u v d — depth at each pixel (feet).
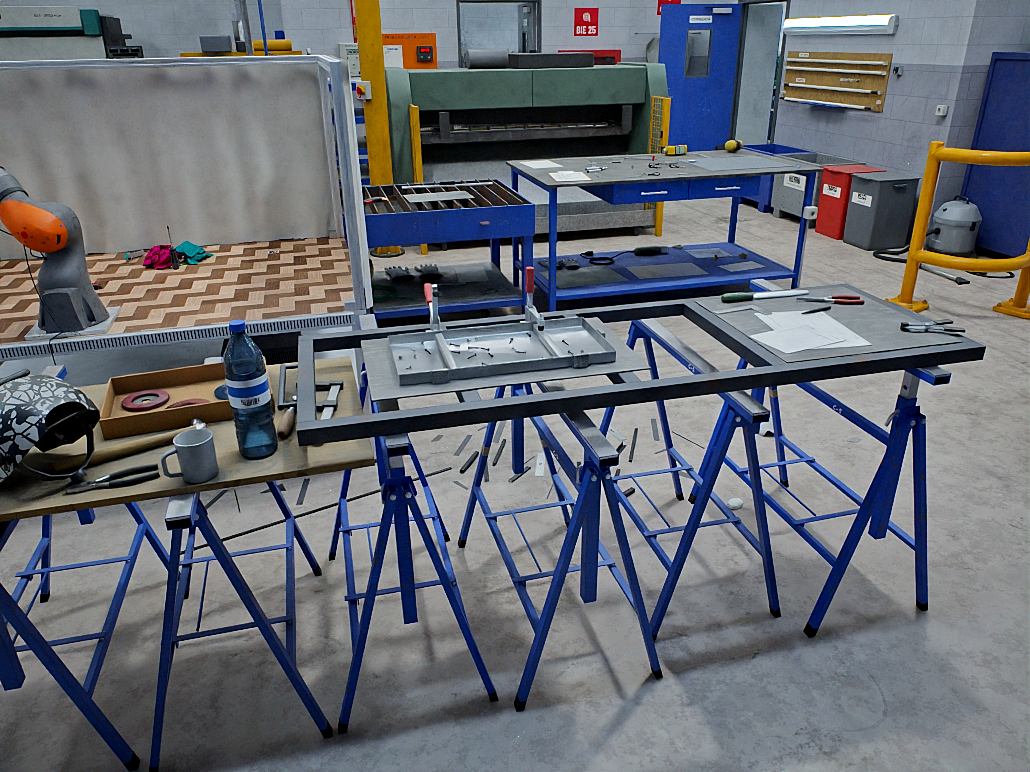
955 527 9.347
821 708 6.862
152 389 6.833
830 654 7.459
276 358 11.956
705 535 9.262
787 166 16.292
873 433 7.378
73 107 11.839
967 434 11.507
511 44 41.734
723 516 9.623
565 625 7.873
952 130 20.086
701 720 6.759
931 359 6.619
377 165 20.337
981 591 8.270
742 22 28.944
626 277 16.934
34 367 12.314
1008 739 6.532
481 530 9.412
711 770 6.296
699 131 30.309
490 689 6.910
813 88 25.106
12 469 5.045
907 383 6.852
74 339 9.088
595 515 6.356
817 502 9.885
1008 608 8.021
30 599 8.333
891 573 8.566
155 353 12.806
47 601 8.301
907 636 7.668
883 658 7.402
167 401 6.599
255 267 11.849
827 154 24.883
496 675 7.266
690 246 19.360
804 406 12.439
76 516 9.790
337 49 27.598
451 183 16.448
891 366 6.539
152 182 12.584
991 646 7.527
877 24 21.610
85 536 9.390
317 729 6.719
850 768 6.296
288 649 6.484
